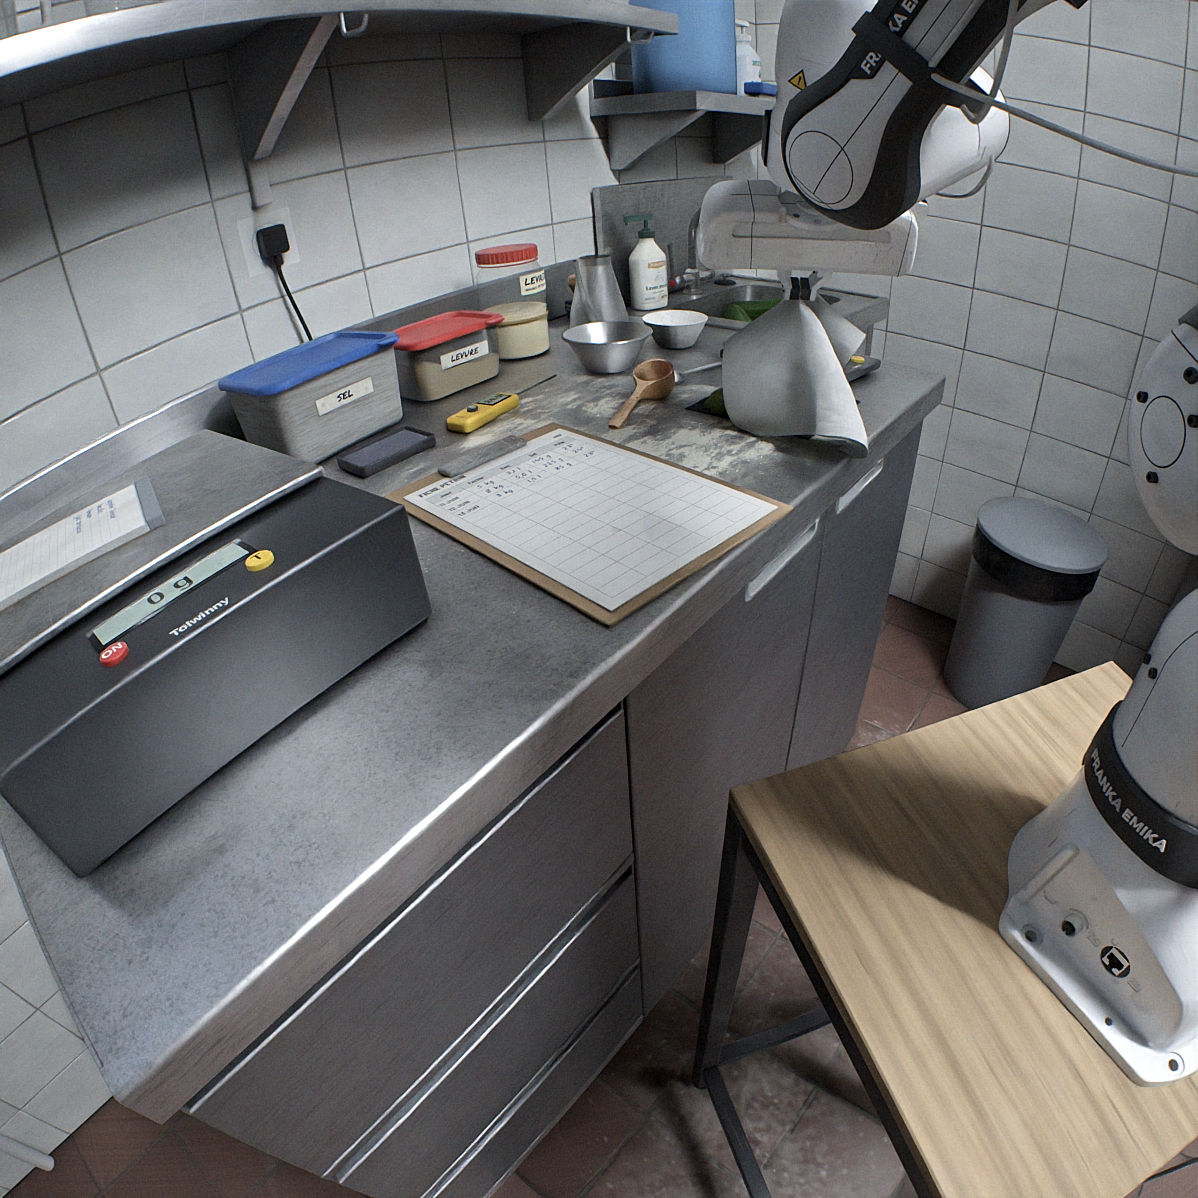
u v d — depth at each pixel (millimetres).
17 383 567
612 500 604
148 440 715
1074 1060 339
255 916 329
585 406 798
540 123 938
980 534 1388
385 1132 526
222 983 301
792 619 780
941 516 1721
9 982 799
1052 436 1392
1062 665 1713
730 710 735
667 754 647
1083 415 1311
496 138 896
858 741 1577
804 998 1150
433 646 478
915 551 1837
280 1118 395
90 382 639
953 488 1650
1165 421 193
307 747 415
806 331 604
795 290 588
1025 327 1283
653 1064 1088
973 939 409
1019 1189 292
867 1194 892
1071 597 1296
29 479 614
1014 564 1309
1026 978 384
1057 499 1472
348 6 437
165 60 482
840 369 607
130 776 345
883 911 432
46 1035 877
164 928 323
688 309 1311
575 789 533
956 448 1579
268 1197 922
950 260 1299
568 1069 831
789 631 788
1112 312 1127
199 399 744
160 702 346
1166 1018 312
